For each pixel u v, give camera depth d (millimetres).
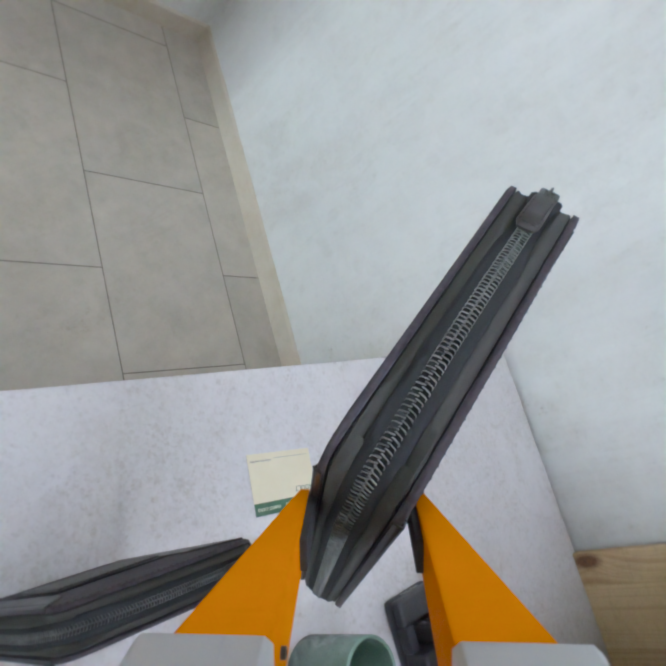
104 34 1797
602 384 1162
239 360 1704
